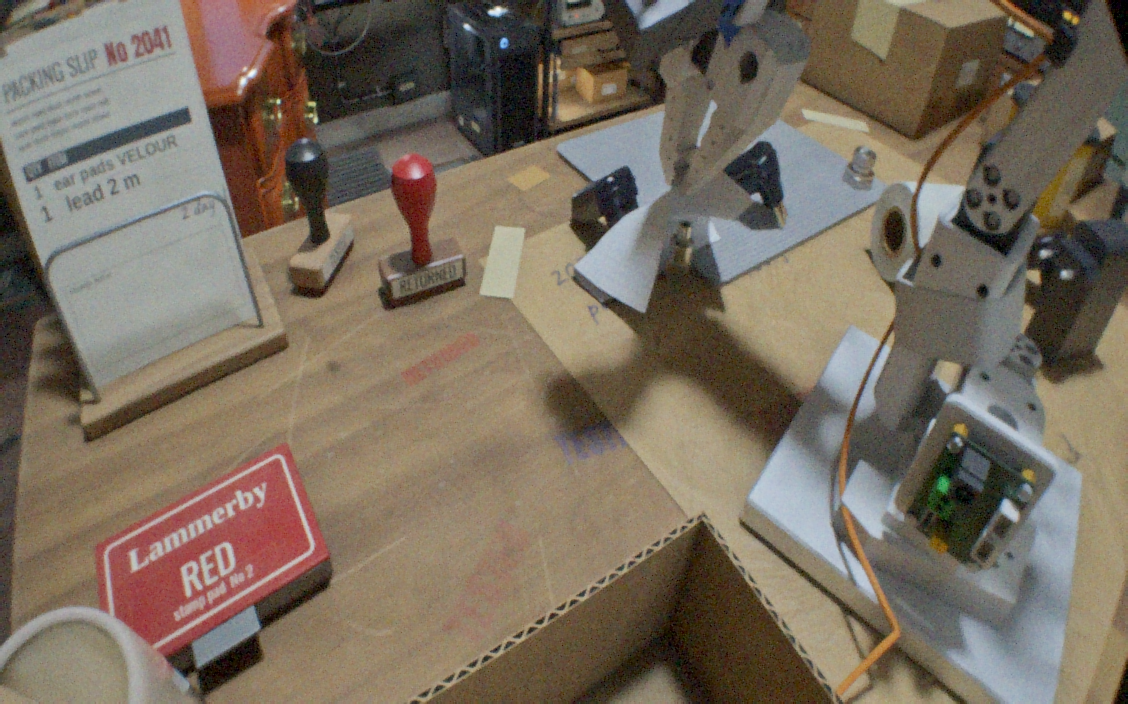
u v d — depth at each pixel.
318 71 2.339
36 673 0.145
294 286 0.385
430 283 0.374
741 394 0.328
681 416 0.315
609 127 0.563
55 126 0.257
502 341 0.353
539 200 0.467
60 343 0.343
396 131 2.626
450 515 0.272
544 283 0.392
